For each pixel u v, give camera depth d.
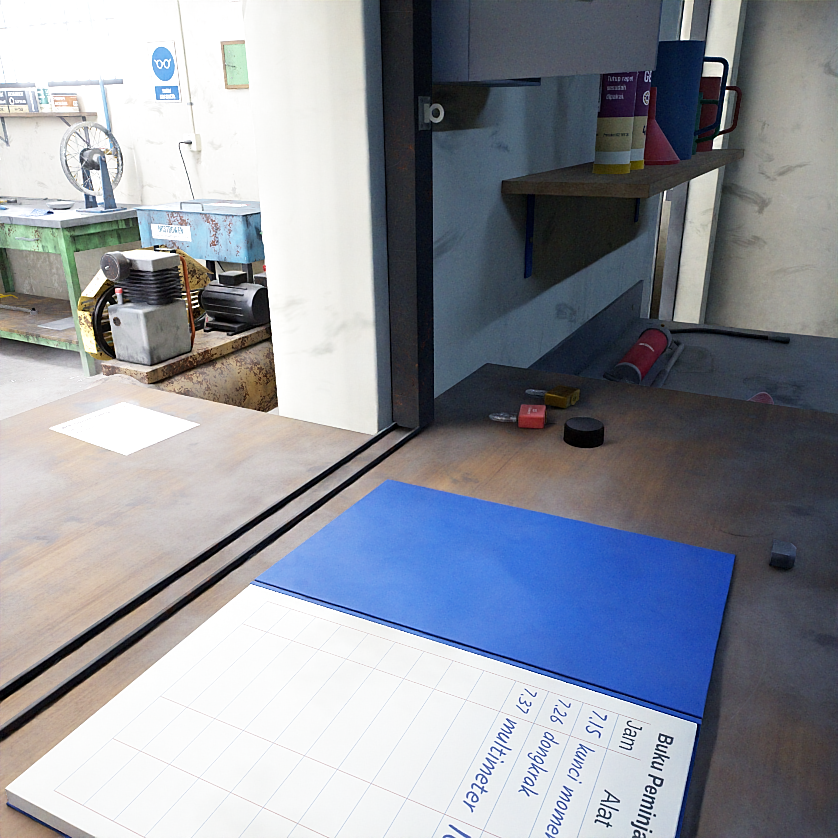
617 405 0.964
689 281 3.010
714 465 0.798
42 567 0.636
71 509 0.729
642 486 0.755
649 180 1.031
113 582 0.613
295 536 0.675
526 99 1.111
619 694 0.469
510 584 0.587
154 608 0.580
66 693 0.496
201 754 0.430
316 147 0.799
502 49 0.747
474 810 0.393
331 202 0.813
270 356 3.005
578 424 0.855
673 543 0.651
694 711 0.456
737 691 0.489
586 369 1.602
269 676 0.489
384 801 0.399
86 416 0.954
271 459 0.828
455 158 0.944
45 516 0.717
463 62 0.785
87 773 0.420
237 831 0.384
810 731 0.457
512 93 1.063
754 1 2.729
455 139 0.936
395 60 0.757
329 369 0.892
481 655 0.505
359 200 0.796
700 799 0.413
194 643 0.521
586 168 1.266
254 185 4.065
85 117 4.488
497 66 0.757
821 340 1.773
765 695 0.485
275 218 0.856
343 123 0.774
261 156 0.837
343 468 0.804
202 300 2.956
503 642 0.517
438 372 1.004
